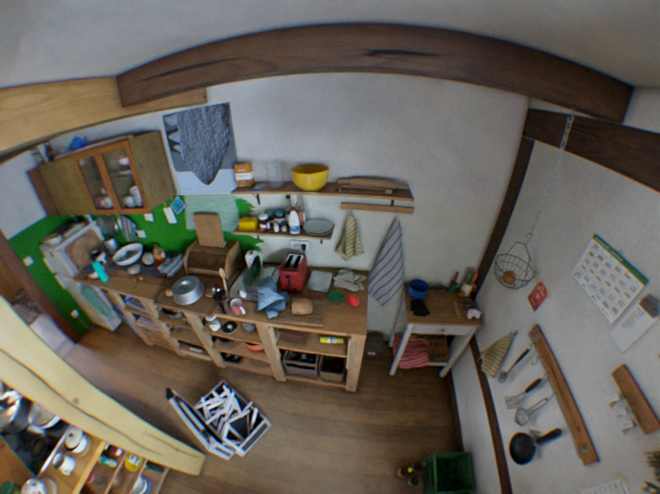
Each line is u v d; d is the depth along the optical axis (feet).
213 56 2.019
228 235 6.346
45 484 1.702
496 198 4.573
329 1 1.263
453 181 4.578
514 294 3.972
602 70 1.288
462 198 4.748
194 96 3.849
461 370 5.774
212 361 6.918
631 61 0.873
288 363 6.617
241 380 6.765
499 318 4.402
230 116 4.459
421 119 4.001
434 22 1.496
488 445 3.625
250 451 5.024
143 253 7.125
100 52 1.289
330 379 6.318
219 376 6.821
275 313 4.941
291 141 4.657
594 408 1.696
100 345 7.208
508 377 3.668
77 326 7.221
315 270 6.344
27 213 5.050
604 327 1.850
